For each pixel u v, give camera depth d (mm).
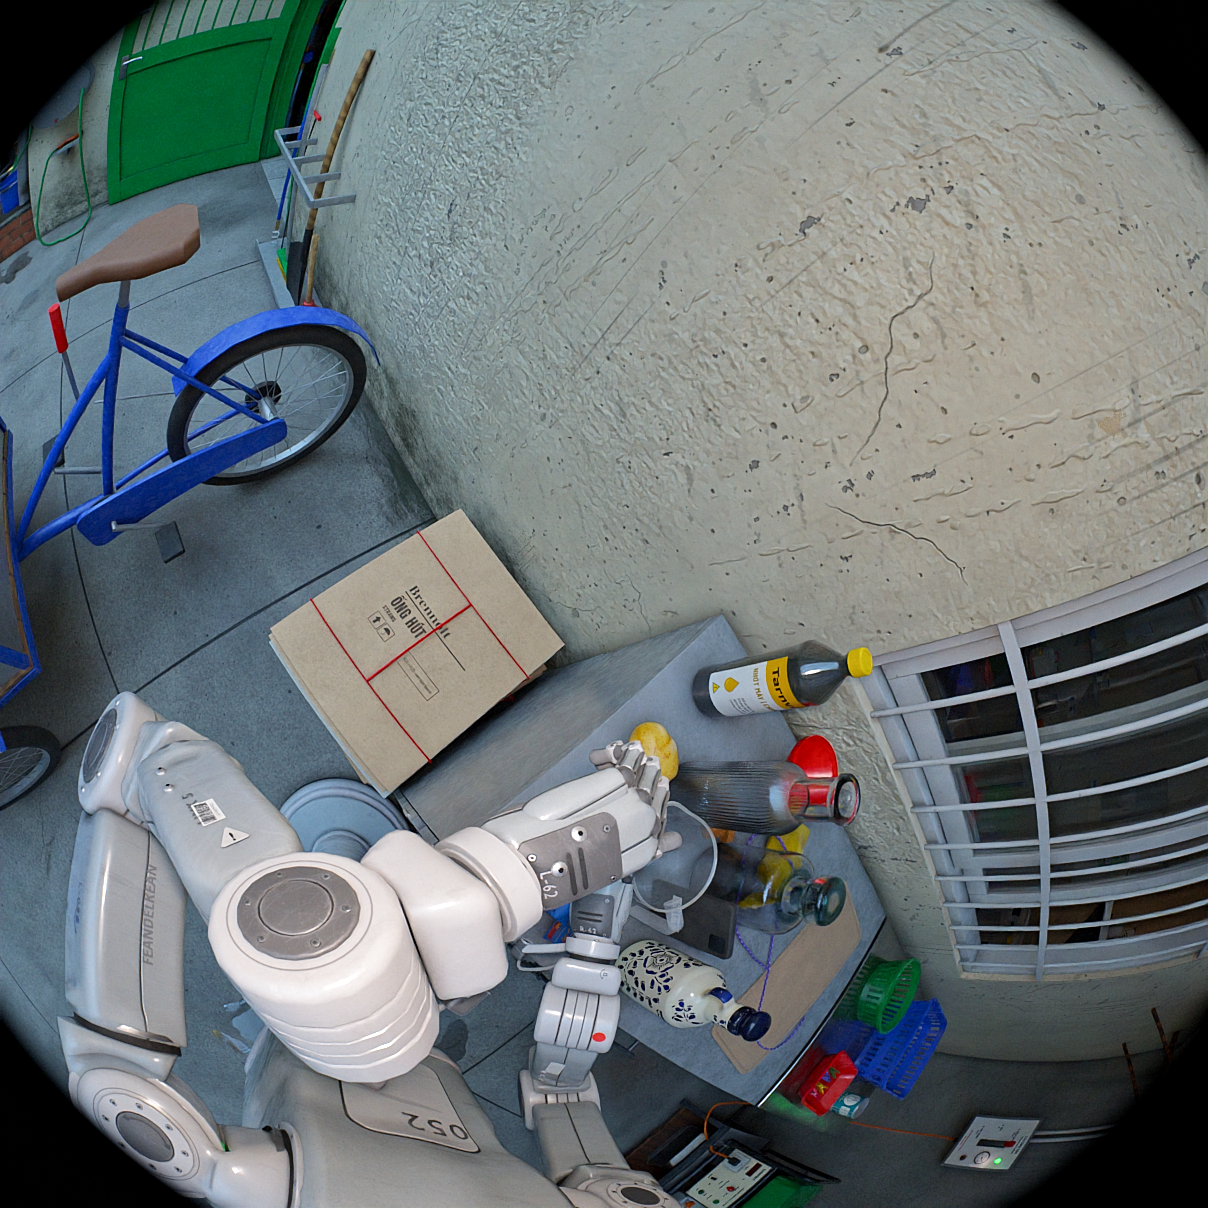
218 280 1143
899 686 631
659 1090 1092
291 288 1289
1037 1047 464
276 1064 121
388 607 949
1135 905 682
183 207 324
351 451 1331
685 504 714
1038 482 333
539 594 1180
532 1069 256
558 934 437
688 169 410
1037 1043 466
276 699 1030
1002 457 355
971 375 341
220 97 679
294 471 1214
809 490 554
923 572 487
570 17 300
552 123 464
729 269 466
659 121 382
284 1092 98
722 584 740
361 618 912
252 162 1282
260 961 59
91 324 776
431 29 397
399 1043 71
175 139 717
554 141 485
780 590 663
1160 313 132
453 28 382
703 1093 1155
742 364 529
